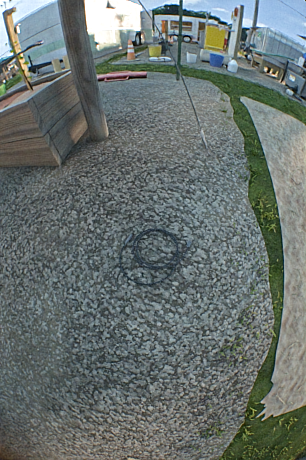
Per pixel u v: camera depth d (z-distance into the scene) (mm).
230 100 1117
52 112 574
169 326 469
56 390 361
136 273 541
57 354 424
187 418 320
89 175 723
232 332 446
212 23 2092
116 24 2415
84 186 697
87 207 651
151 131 852
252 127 917
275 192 668
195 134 838
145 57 2168
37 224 629
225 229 595
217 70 1735
